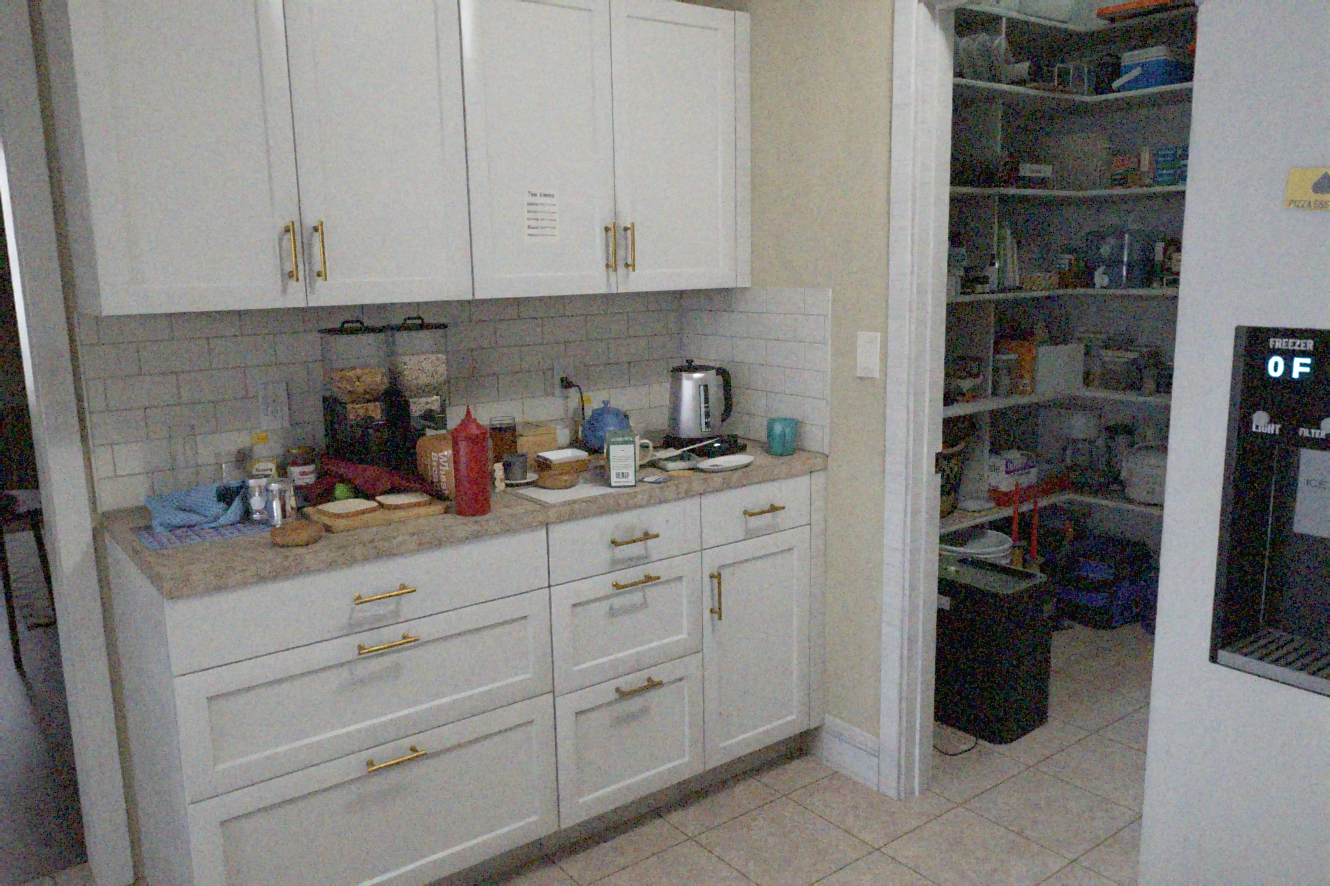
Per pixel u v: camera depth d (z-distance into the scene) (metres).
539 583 2.312
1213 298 1.193
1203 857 1.286
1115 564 3.910
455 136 2.374
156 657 1.971
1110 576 3.918
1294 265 1.121
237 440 2.474
